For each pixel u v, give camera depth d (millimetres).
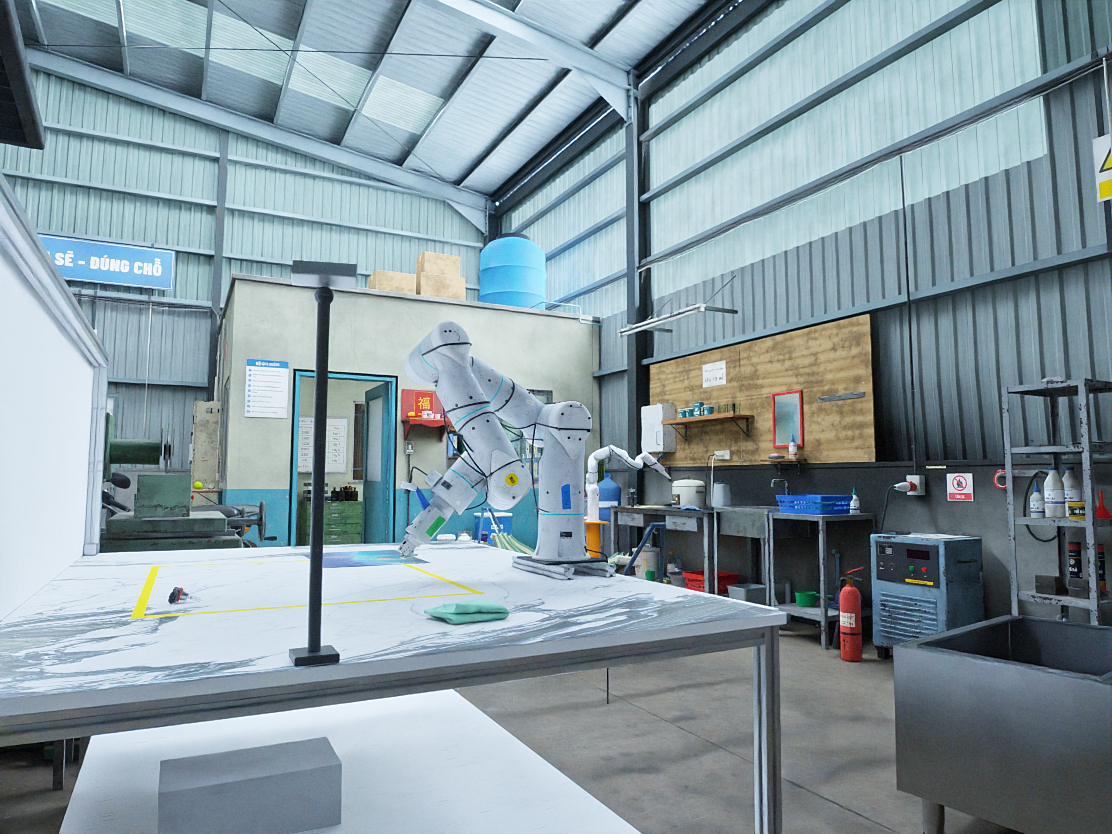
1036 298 3957
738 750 2767
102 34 8028
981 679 1922
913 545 3999
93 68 8525
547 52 6958
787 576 5379
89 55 8472
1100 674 2352
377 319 6972
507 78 8001
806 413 5284
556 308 9136
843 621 4151
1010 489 3458
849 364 4958
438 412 7174
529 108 8513
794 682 3697
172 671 924
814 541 5165
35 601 1428
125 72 8572
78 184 8444
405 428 6961
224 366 7463
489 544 6330
